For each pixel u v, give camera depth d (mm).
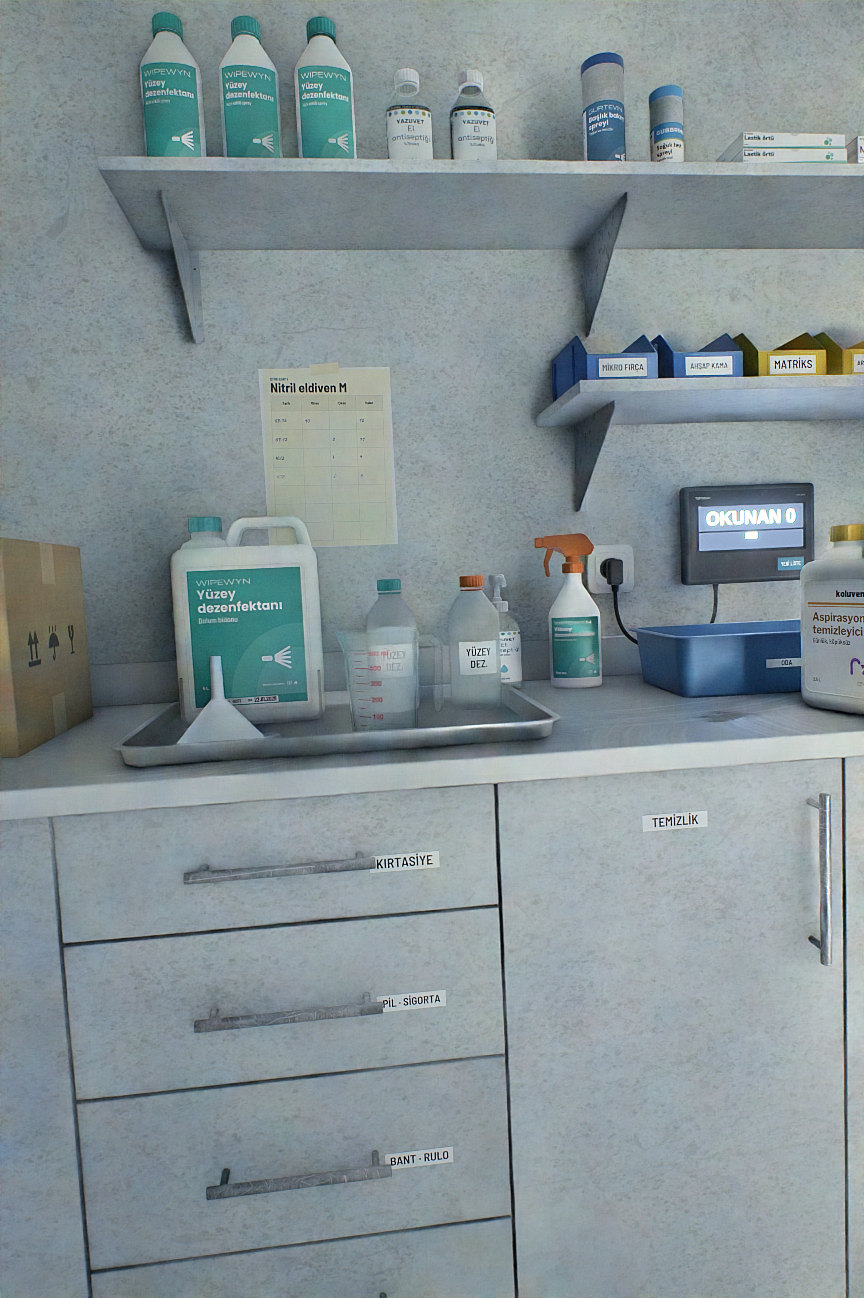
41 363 1350
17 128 1320
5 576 970
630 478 1475
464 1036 911
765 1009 950
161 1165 883
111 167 1089
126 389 1368
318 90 1206
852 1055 966
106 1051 867
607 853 914
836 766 938
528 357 1439
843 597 990
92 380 1360
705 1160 955
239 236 1315
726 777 924
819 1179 973
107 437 1370
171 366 1373
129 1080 872
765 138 1245
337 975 889
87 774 874
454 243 1382
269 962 880
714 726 976
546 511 1462
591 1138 937
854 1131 974
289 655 1098
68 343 1352
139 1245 886
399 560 1439
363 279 1398
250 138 1203
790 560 1449
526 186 1190
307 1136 899
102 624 1390
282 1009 885
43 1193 870
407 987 899
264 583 1087
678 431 1479
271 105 1211
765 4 1441
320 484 1413
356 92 1375
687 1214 957
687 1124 949
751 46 1444
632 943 925
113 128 1336
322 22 1207
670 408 1331
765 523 1442
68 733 1135
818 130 1468
